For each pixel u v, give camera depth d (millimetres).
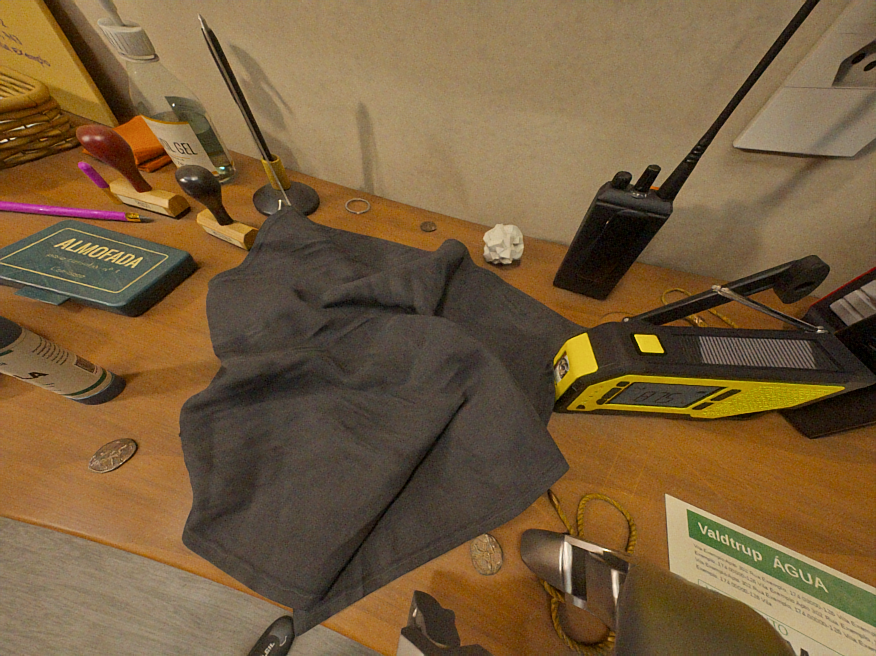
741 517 234
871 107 257
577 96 293
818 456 265
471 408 229
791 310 354
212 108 424
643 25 256
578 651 185
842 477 258
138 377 259
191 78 405
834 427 255
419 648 94
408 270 290
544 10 264
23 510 210
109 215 350
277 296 282
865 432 280
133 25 326
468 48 293
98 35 410
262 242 326
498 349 297
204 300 307
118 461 224
